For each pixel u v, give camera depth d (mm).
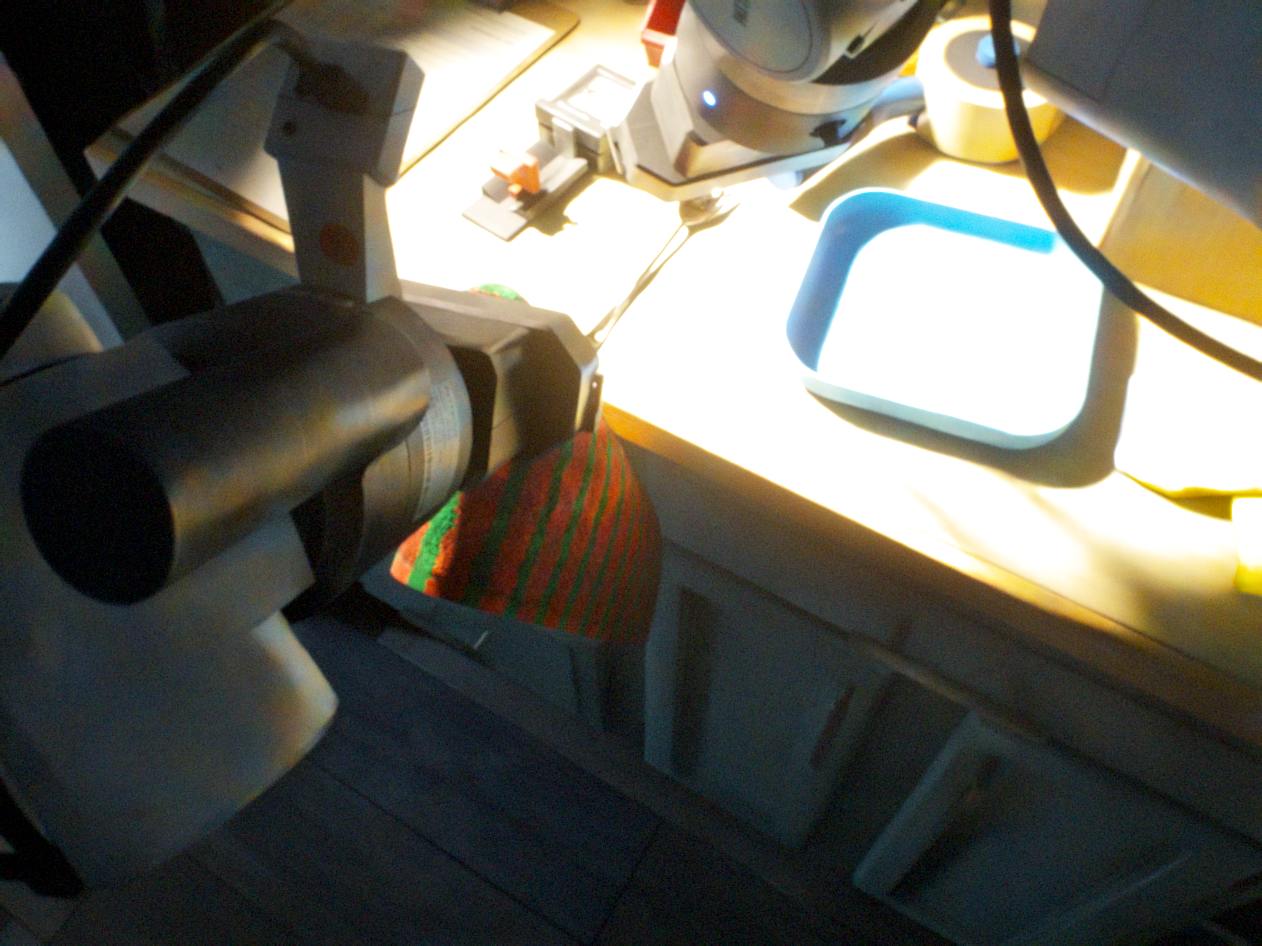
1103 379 643
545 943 1281
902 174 755
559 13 880
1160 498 592
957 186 746
